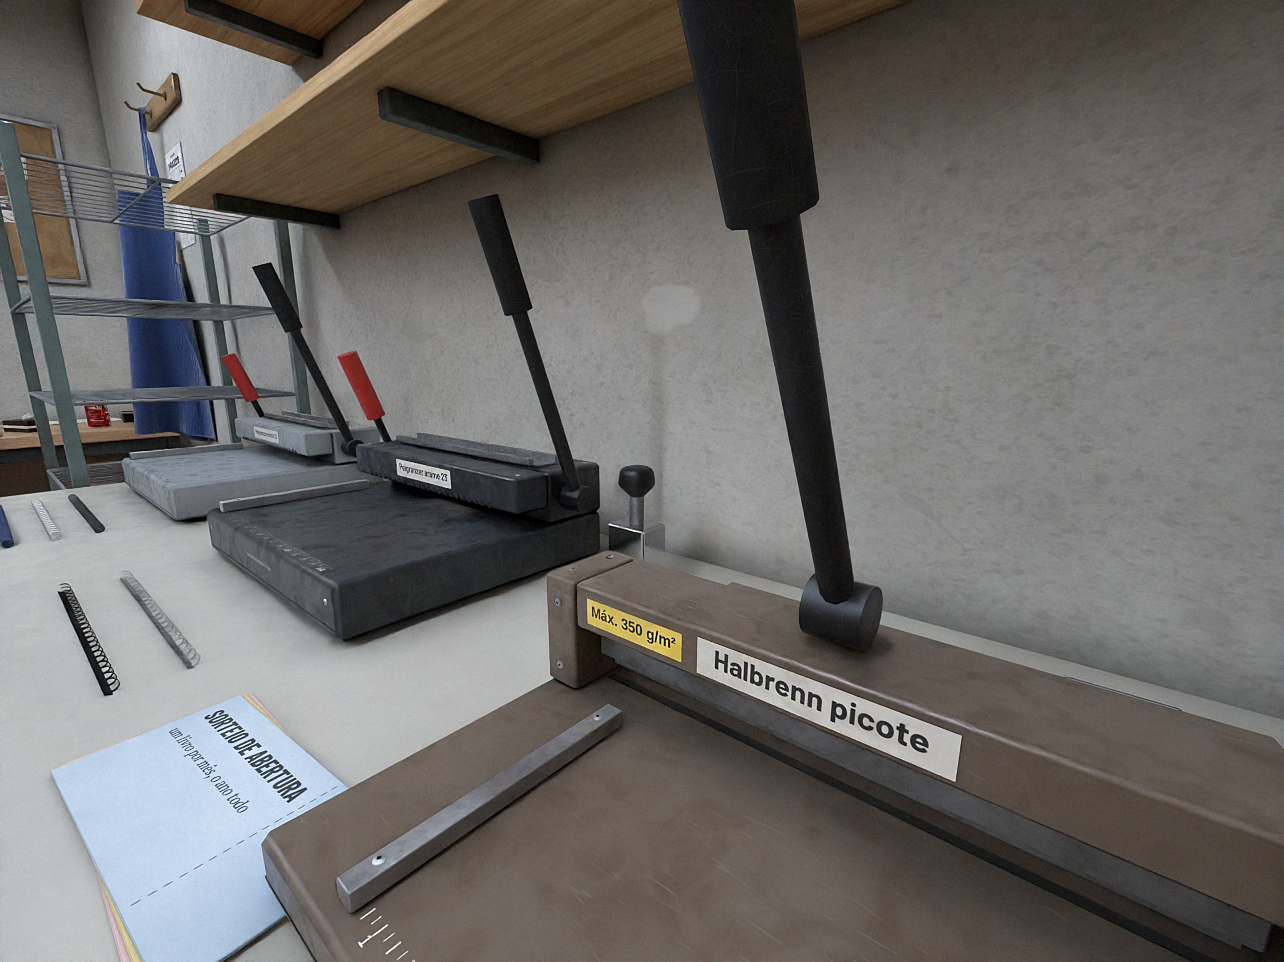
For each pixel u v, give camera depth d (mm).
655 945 209
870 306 553
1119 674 474
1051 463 481
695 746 317
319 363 1411
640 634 320
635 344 751
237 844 292
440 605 560
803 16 510
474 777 293
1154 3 399
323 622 506
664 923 218
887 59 510
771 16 139
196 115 1689
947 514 539
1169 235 413
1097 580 473
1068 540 482
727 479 693
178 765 349
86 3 2305
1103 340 446
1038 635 507
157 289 1990
